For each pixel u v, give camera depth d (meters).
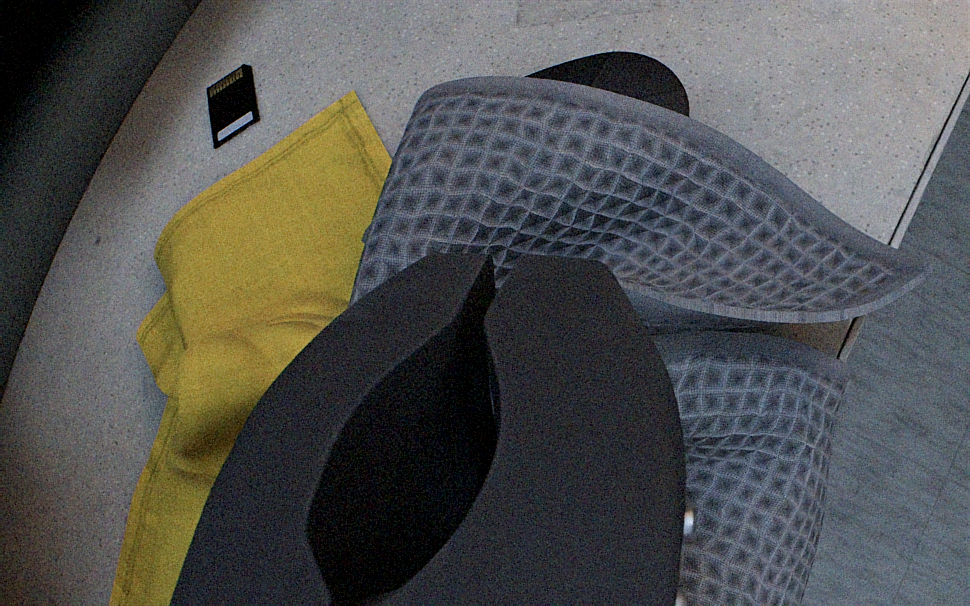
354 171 0.211
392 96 0.212
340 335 0.108
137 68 0.183
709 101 0.228
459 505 0.144
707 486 0.229
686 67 0.227
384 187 0.178
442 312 0.116
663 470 0.101
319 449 0.093
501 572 0.089
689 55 0.227
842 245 0.209
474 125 0.179
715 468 0.229
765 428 0.221
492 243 0.195
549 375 0.108
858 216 0.237
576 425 0.103
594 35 0.221
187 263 0.187
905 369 1.193
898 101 0.237
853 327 0.239
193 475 0.193
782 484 0.235
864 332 1.181
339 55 0.207
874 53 0.235
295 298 0.201
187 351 0.159
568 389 0.107
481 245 0.193
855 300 0.191
